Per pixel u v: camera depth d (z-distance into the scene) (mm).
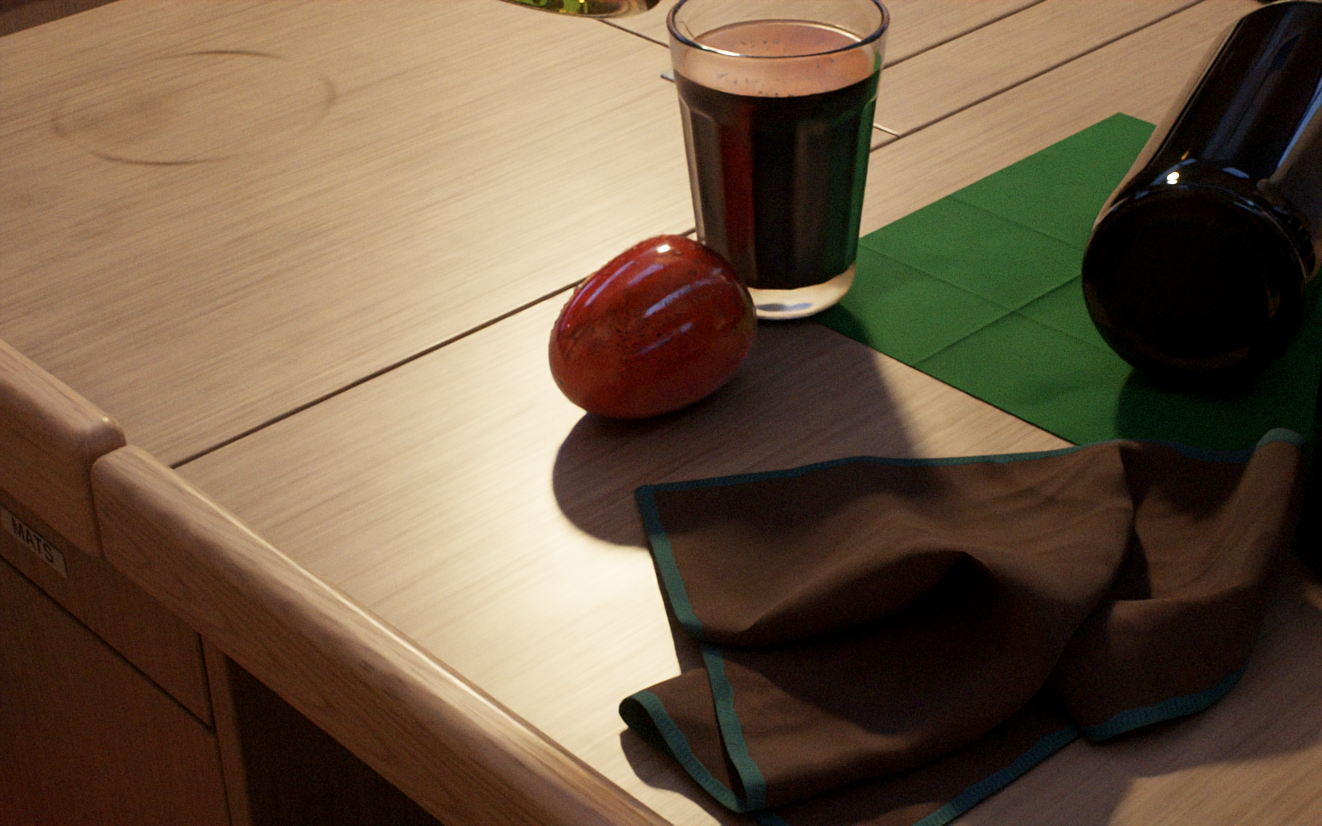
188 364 746
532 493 675
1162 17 982
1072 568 588
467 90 934
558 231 821
